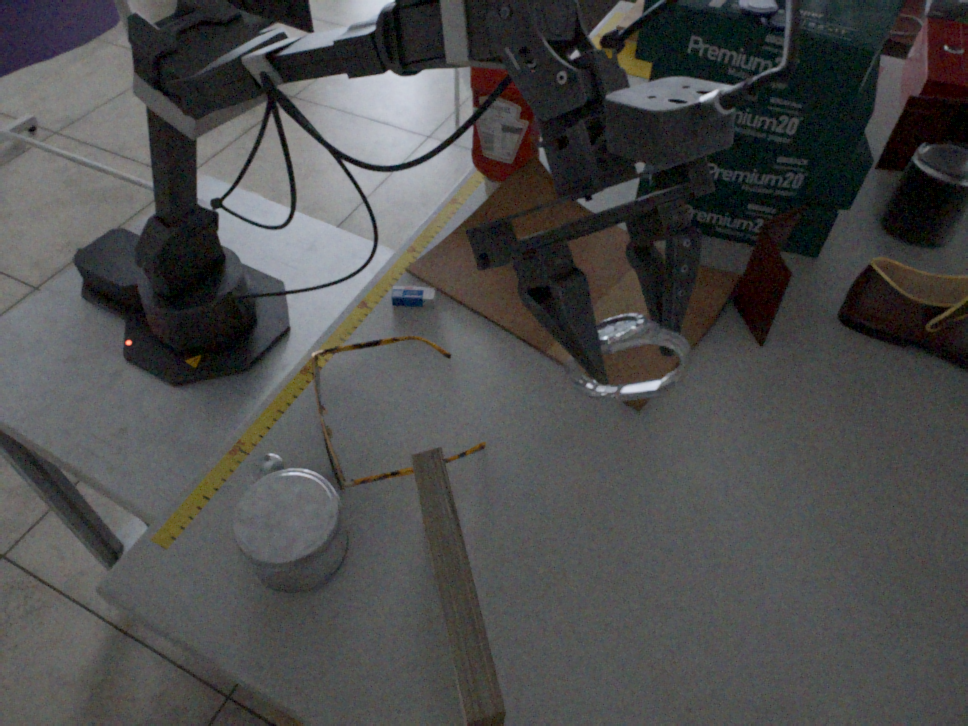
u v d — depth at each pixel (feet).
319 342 2.288
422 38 1.411
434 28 1.386
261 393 2.757
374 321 2.352
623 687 1.601
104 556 3.978
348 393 2.151
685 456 2.010
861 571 1.787
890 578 1.776
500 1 1.245
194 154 2.320
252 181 7.280
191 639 1.664
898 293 2.200
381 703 1.575
